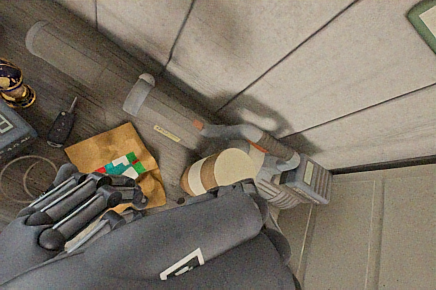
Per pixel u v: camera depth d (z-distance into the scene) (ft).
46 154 1.354
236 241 0.244
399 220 1.334
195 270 0.217
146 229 0.219
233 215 0.248
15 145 1.165
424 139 1.308
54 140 1.342
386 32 0.926
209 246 0.226
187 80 1.758
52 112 1.419
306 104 1.456
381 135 1.419
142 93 1.355
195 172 1.285
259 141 1.278
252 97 1.614
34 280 0.177
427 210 1.247
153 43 1.557
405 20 0.866
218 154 1.137
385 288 1.217
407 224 1.290
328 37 1.038
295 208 2.098
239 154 1.152
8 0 1.450
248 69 1.404
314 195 1.469
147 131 1.678
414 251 1.198
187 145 1.546
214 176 1.064
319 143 1.753
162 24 1.379
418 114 1.186
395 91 1.129
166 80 1.852
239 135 1.305
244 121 1.921
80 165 1.383
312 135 1.704
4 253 0.440
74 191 0.557
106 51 1.673
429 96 1.080
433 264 1.110
